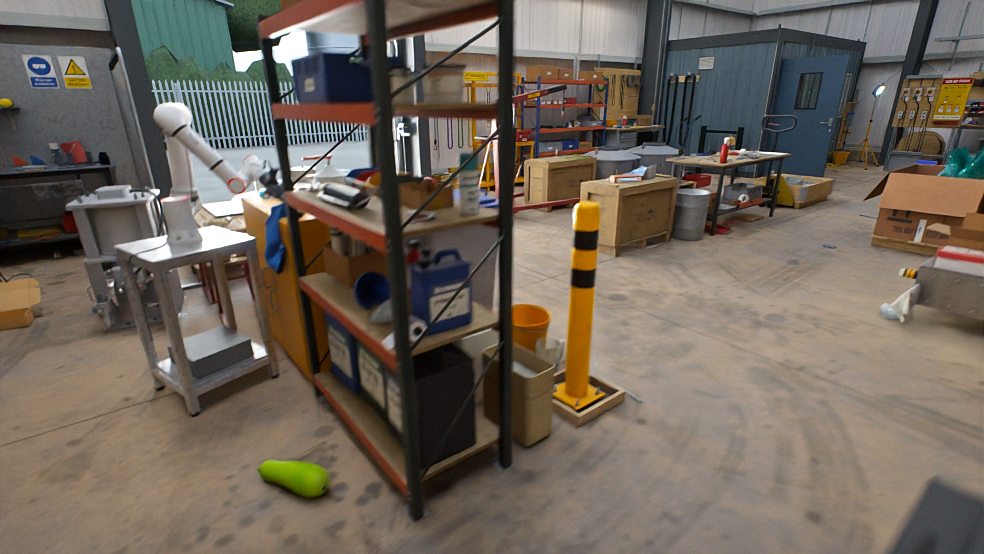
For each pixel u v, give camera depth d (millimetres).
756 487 1885
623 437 2170
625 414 2328
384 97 1254
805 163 8525
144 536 1698
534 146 8536
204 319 3397
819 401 2414
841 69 7816
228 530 1718
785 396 2457
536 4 8397
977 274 3001
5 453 2110
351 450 2106
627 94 10086
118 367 2789
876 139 11166
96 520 1766
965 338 3027
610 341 3032
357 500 1842
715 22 11755
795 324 3235
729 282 3984
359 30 1990
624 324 3259
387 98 1259
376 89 1249
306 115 1698
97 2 5022
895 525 1713
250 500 1847
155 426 2276
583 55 9382
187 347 2481
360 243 2173
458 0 1414
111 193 3131
